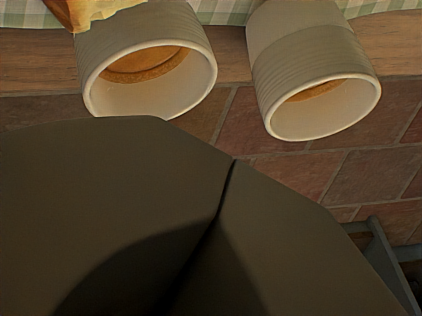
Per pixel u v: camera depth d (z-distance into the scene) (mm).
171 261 98
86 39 420
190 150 116
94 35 416
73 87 513
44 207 82
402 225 2751
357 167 2409
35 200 82
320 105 517
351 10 526
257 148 2204
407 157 2445
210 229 104
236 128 2115
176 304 104
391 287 2551
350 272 105
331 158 2336
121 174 97
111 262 82
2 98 1807
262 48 484
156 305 105
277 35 478
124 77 461
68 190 87
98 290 85
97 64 409
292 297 90
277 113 506
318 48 467
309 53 465
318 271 100
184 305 102
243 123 2108
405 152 2421
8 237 75
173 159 109
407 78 2160
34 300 70
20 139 92
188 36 413
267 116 477
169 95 458
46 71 496
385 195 2573
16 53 479
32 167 87
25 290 70
